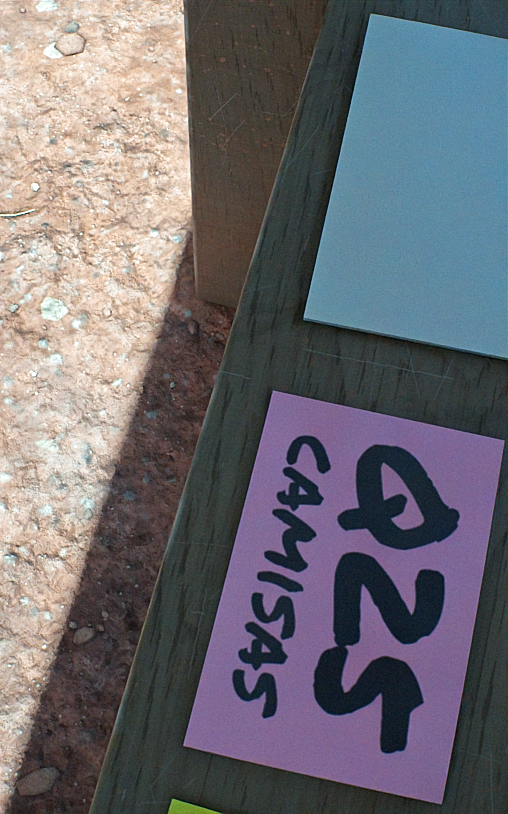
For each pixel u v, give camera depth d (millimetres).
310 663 312
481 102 391
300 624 316
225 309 653
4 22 747
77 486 614
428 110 389
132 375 642
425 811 298
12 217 684
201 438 342
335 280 361
